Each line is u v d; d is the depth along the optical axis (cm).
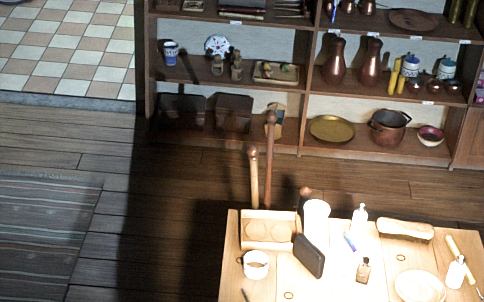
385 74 425.3
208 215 384.6
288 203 396.6
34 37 529.1
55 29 541.1
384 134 424.6
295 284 240.5
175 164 418.2
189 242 367.2
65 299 332.1
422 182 419.6
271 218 265.3
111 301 332.8
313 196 402.8
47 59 504.9
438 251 257.7
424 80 422.5
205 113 448.1
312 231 252.5
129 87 482.1
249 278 241.4
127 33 543.1
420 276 245.4
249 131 435.4
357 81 416.7
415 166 431.4
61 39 529.2
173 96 436.8
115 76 492.3
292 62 429.3
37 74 488.1
